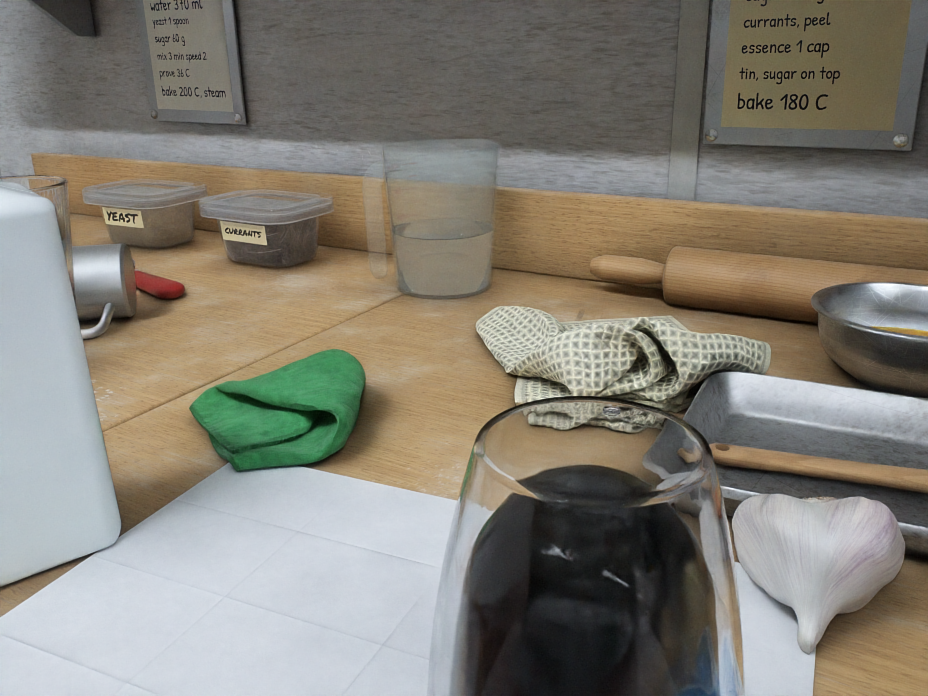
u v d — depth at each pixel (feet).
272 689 1.067
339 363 1.810
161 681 1.085
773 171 2.606
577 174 2.944
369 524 1.430
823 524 1.121
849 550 1.103
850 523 1.115
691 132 2.688
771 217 2.495
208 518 1.459
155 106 3.884
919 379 1.805
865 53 2.355
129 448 1.730
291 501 1.508
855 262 2.414
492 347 2.181
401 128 3.260
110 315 2.439
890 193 2.458
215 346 2.312
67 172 4.156
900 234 2.331
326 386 1.735
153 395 1.993
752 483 1.538
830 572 1.097
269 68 3.504
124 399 1.973
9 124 4.547
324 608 1.219
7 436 1.227
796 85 2.470
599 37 2.754
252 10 3.454
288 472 1.611
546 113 2.932
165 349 2.297
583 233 2.825
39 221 1.178
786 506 1.143
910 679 1.068
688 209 2.616
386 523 1.432
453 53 3.045
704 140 2.657
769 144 2.561
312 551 1.357
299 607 1.222
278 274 3.032
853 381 1.991
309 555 1.347
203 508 1.491
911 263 2.340
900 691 1.048
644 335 1.820
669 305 2.588
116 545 1.385
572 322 2.419
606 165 2.879
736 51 2.526
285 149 3.597
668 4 2.611
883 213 2.484
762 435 1.723
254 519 1.453
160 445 1.740
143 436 1.782
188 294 2.807
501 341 2.199
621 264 2.619
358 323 2.479
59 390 1.256
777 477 1.557
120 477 1.613
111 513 1.365
